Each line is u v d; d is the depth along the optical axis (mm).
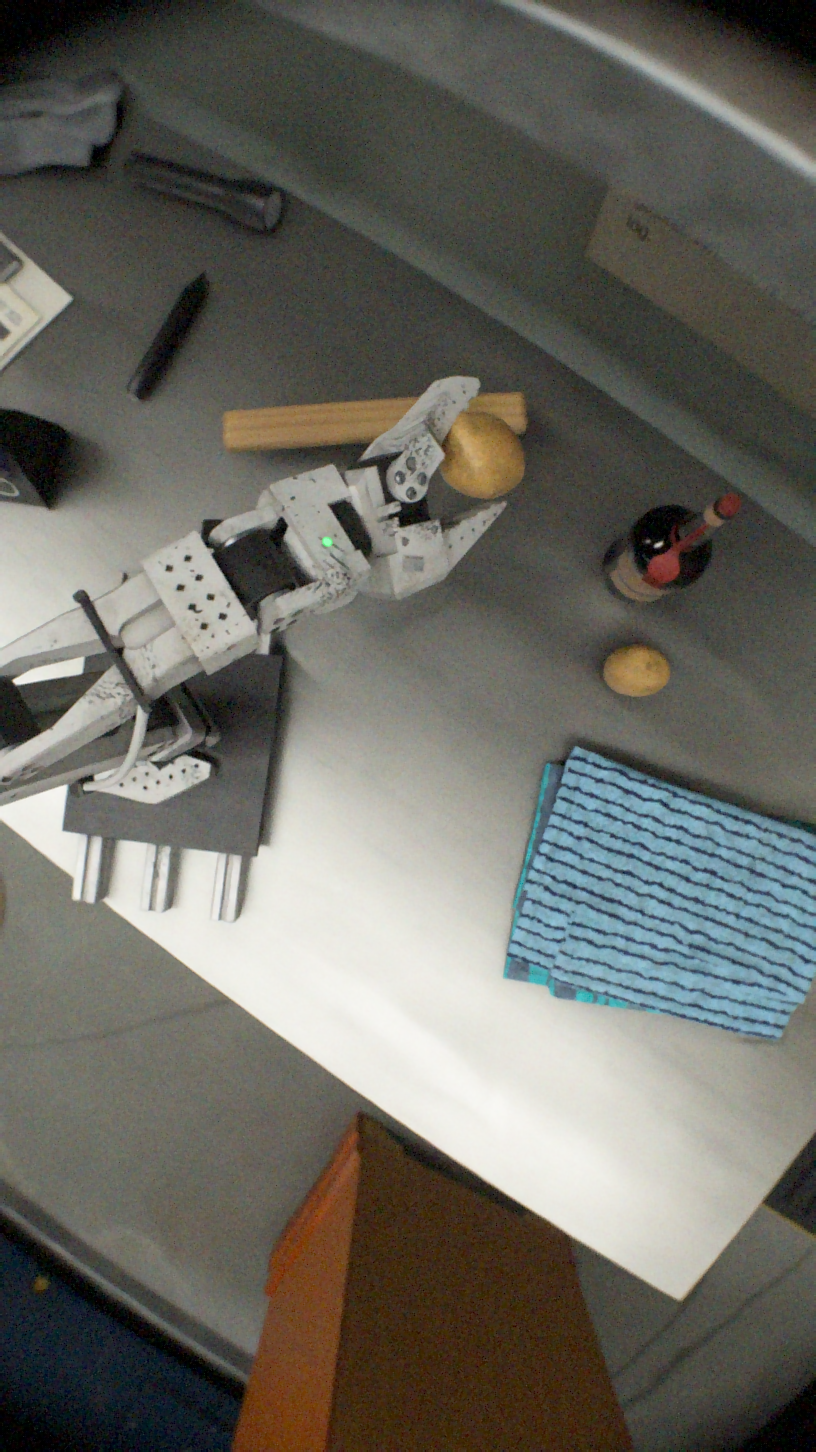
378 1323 875
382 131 476
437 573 360
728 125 65
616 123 74
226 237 578
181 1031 1443
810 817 558
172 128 617
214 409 572
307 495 323
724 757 560
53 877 1455
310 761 562
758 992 526
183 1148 1434
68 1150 1434
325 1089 1437
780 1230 1420
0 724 285
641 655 515
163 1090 1438
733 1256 1419
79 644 298
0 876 1456
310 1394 773
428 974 555
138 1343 1326
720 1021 537
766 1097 550
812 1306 1412
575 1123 550
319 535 319
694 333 476
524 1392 865
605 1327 1414
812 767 560
